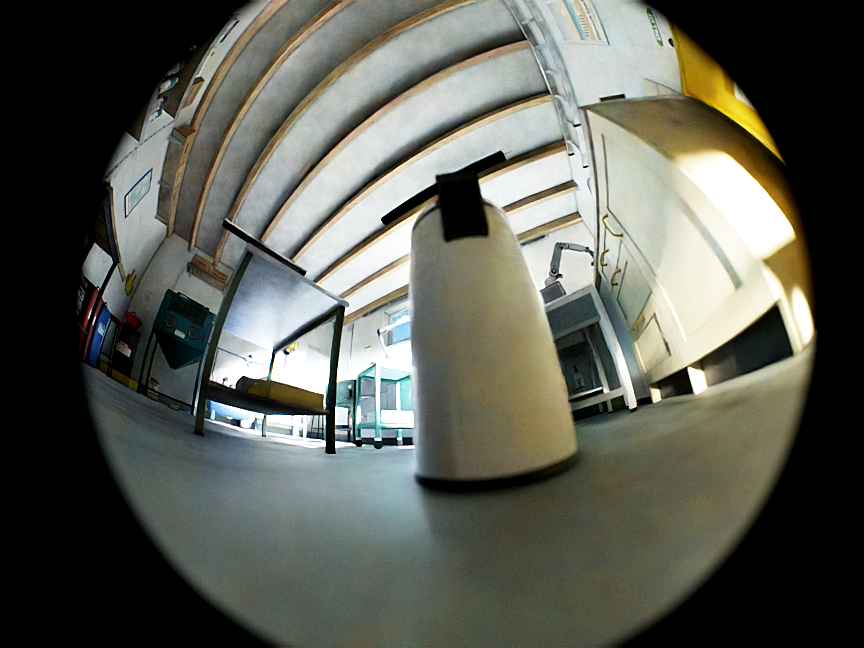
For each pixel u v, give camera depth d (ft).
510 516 0.507
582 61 1.986
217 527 0.170
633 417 1.956
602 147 1.636
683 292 1.315
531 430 0.978
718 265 0.740
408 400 7.508
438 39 2.910
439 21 2.343
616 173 1.709
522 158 6.379
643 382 2.891
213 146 3.512
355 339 13.718
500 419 1.010
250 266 2.863
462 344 1.243
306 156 5.578
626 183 1.620
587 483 0.601
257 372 9.323
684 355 1.439
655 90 1.084
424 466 1.111
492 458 0.927
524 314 1.335
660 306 1.823
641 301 2.333
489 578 0.215
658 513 0.204
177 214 4.764
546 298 4.809
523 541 0.335
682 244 1.126
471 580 0.216
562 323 4.972
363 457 2.719
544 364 1.204
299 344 12.444
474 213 1.657
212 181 4.666
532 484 0.812
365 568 0.245
